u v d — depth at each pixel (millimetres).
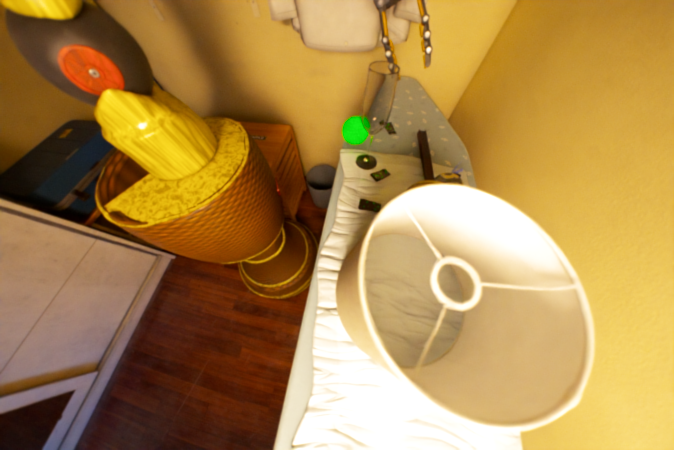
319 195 1225
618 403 197
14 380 598
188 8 610
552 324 154
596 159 264
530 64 406
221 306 1107
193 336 1028
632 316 202
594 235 255
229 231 406
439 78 691
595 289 243
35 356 649
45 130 880
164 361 966
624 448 184
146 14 639
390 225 318
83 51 174
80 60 177
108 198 328
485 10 495
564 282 152
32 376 643
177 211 320
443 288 323
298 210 1412
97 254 826
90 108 1040
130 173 367
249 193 395
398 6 425
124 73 207
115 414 850
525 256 189
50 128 896
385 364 135
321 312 308
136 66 216
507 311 212
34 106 827
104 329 887
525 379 143
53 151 762
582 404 230
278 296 1032
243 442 812
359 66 711
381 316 305
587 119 281
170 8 615
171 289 1152
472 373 193
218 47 720
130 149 264
